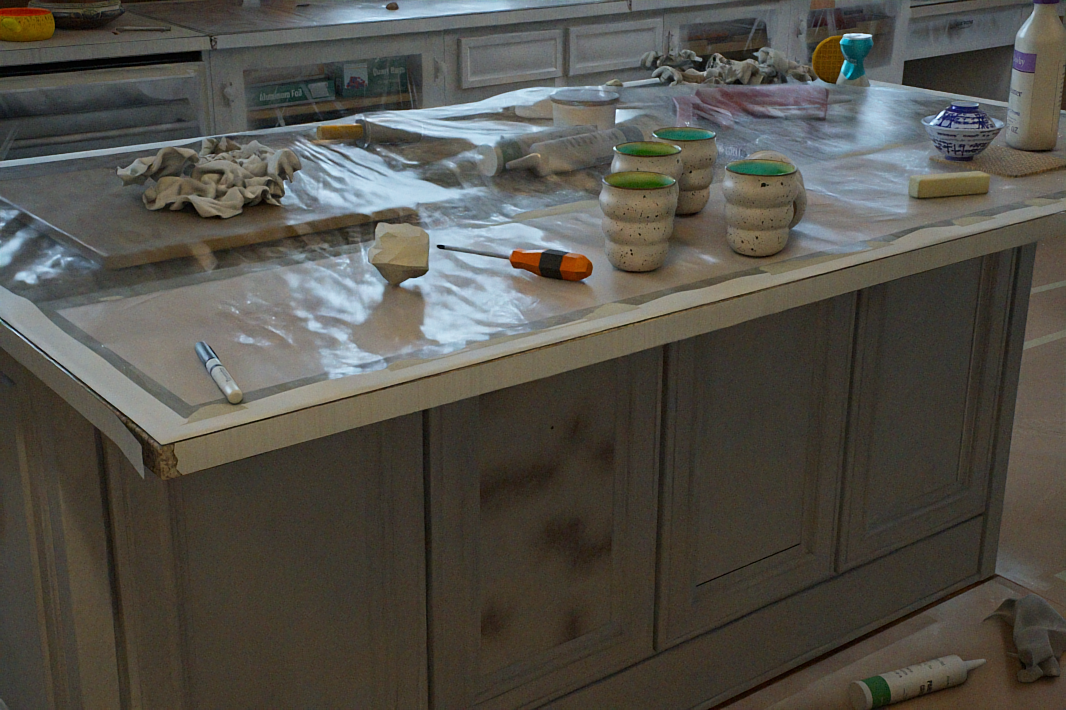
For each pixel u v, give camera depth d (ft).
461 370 4.495
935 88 19.248
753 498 7.727
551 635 7.052
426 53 12.656
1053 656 8.300
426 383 4.424
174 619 5.634
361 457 6.037
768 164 5.726
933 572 9.014
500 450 6.509
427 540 6.405
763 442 7.648
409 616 6.405
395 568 6.278
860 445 8.130
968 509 8.999
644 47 14.102
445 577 6.473
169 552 5.535
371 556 6.206
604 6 13.613
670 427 7.119
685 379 7.089
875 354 7.980
